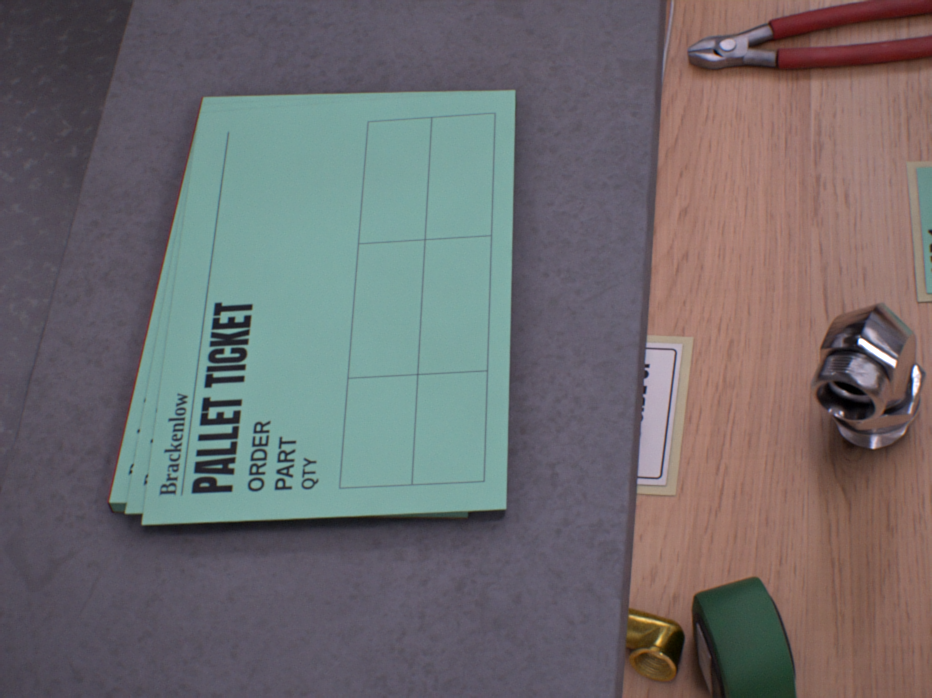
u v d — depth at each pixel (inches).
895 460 49.50
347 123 37.88
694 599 45.45
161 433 34.37
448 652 31.73
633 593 48.34
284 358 34.95
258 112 38.33
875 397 45.86
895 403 48.56
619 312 35.07
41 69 110.51
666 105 57.01
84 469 34.58
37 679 32.33
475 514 33.12
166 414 34.58
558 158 37.23
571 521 32.81
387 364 34.61
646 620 46.94
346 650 31.97
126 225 37.61
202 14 40.58
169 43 40.23
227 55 39.82
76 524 33.95
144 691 31.98
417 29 39.57
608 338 34.79
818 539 48.53
